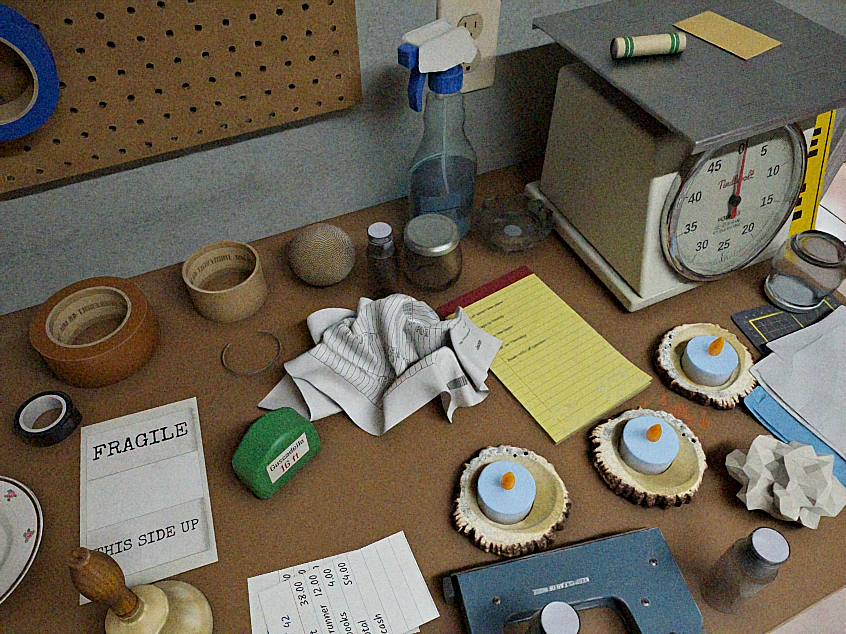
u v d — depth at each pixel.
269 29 0.609
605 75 0.589
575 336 0.689
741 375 0.640
